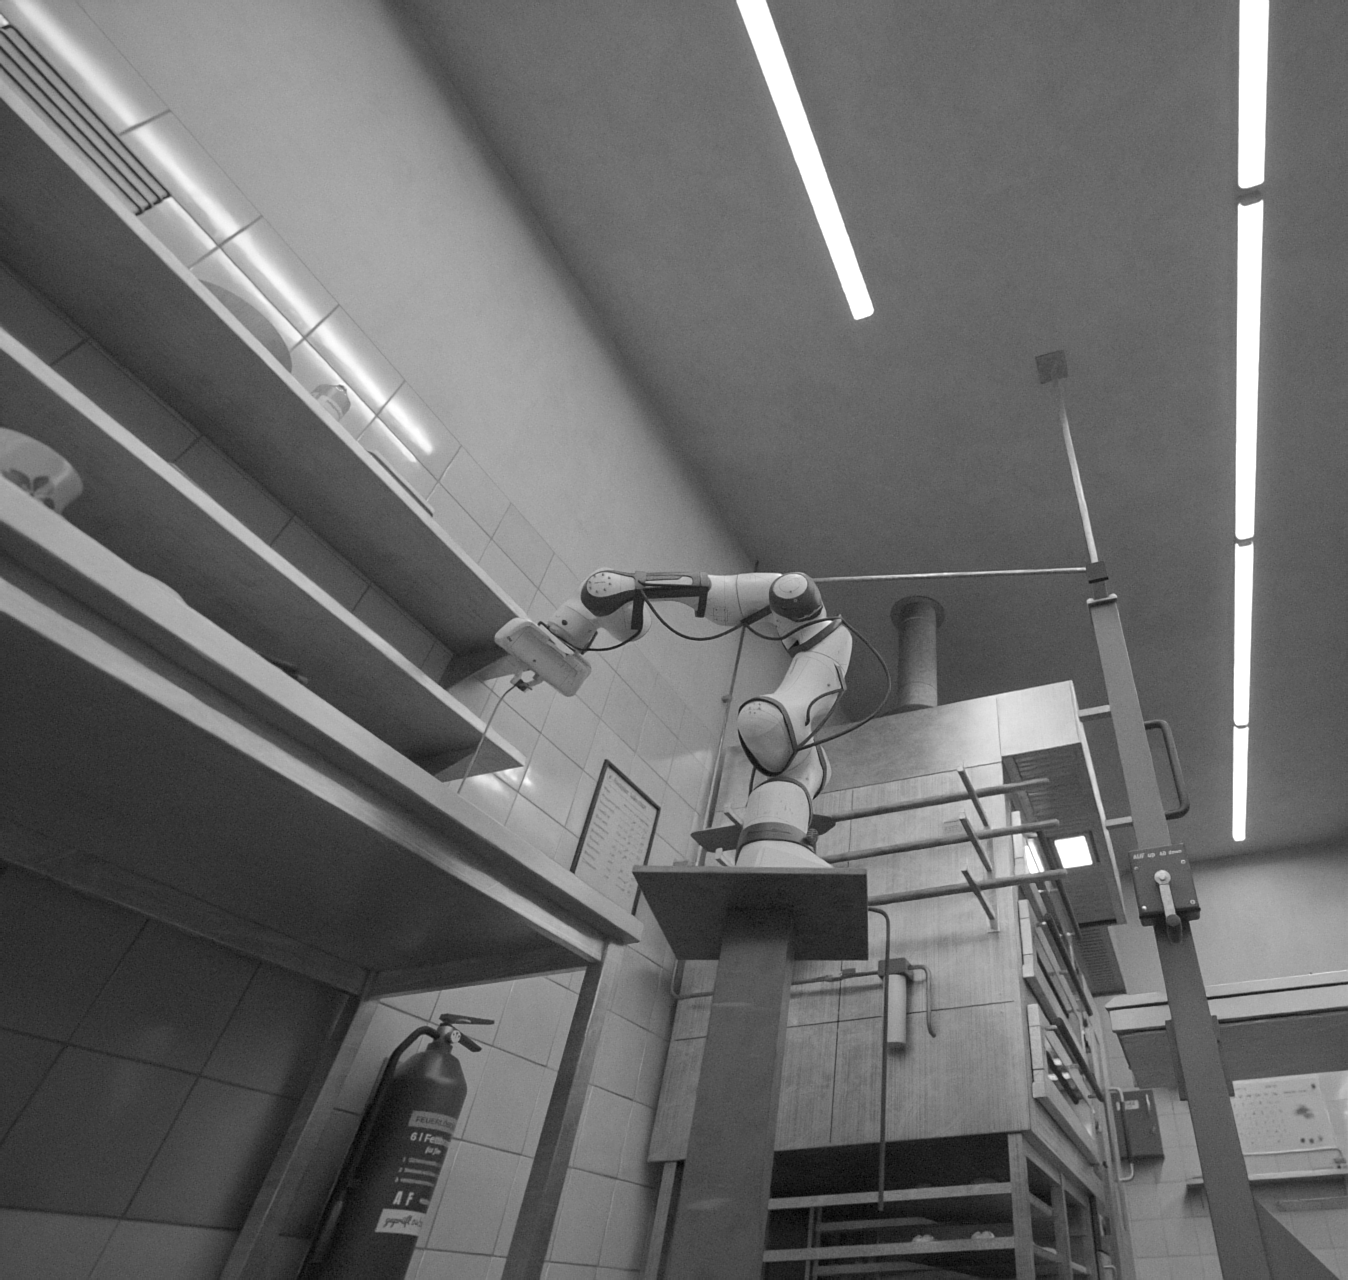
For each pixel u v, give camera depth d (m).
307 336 1.798
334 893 1.329
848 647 1.609
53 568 0.774
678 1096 2.427
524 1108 1.976
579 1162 2.118
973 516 3.792
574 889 1.373
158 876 1.267
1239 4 2.325
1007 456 3.539
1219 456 3.566
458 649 2.018
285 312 1.756
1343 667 4.728
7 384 1.105
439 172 2.321
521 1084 1.981
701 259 2.866
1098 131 2.591
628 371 3.163
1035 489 3.680
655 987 2.578
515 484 2.383
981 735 2.974
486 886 1.239
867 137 2.588
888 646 4.488
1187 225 2.818
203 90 1.670
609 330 3.058
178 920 1.297
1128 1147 4.220
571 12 2.329
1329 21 2.387
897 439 3.458
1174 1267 5.018
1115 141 2.614
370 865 1.256
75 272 1.300
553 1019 2.125
